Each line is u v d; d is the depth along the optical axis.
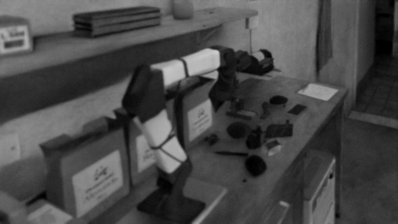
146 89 0.671
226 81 0.920
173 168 0.759
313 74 2.530
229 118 1.297
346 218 1.738
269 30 1.809
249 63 0.999
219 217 0.787
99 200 0.779
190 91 1.139
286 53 2.039
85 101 0.868
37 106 0.763
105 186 0.792
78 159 0.726
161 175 0.783
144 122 0.680
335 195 1.721
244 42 1.578
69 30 0.818
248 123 1.261
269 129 1.198
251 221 0.801
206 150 1.069
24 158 0.745
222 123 1.254
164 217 0.758
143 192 0.865
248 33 1.607
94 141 0.759
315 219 1.365
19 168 0.737
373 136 2.601
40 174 0.778
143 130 0.704
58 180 0.705
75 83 0.841
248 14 1.231
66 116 0.825
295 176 1.046
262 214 0.848
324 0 2.512
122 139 0.834
